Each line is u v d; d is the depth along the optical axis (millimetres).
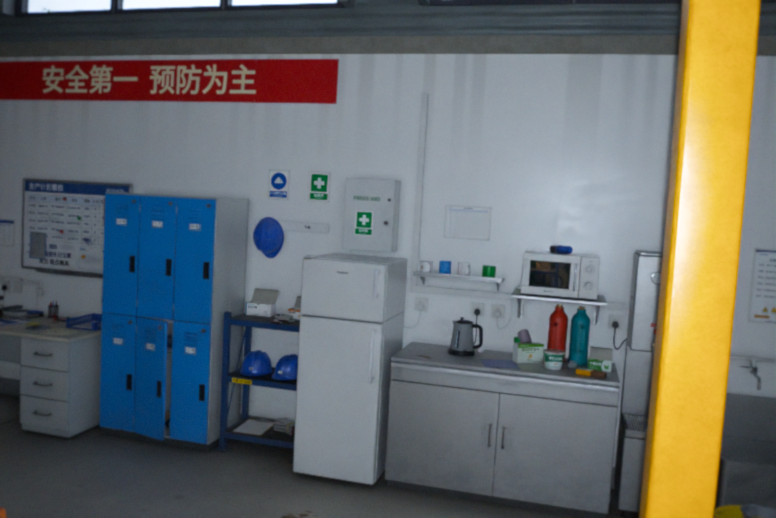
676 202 1582
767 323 4326
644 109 4451
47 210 5669
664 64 4404
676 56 4383
